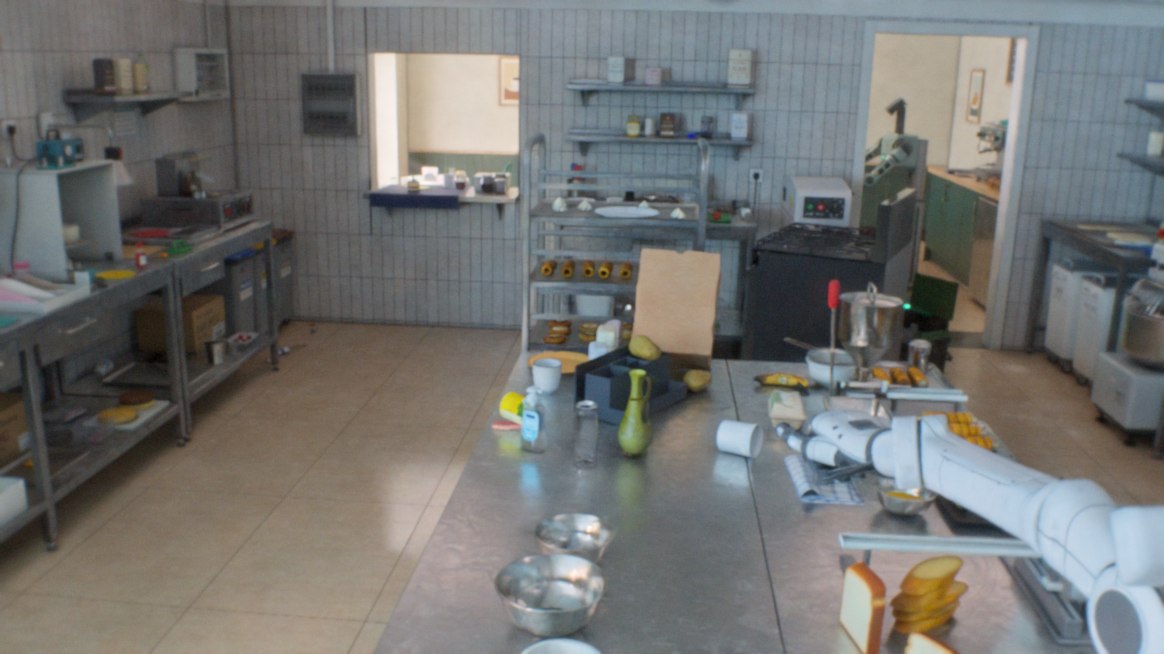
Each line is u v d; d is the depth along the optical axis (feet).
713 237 19.356
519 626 5.568
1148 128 20.332
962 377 19.782
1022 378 19.789
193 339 17.748
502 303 22.482
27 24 14.491
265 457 15.115
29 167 13.352
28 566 11.659
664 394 9.769
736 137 20.433
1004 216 21.098
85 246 14.775
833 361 9.737
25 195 13.099
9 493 11.200
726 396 9.797
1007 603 6.050
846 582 5.730
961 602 6.059
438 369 19.610
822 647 5.570
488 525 6.976
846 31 20.363
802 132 20.965
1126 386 16.094
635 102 21.094
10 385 14.514
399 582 11.596
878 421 4.419
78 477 12.529
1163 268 16.102
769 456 8.313
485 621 5.773
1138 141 20.418
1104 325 18.201
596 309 20.499
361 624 10.703
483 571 6.343
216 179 21.247
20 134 14.484
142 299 18.331
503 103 36.616
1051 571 5.905
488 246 22.169
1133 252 17.367
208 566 11.823
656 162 21.384
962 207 27.812
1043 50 20.121
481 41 21.028
